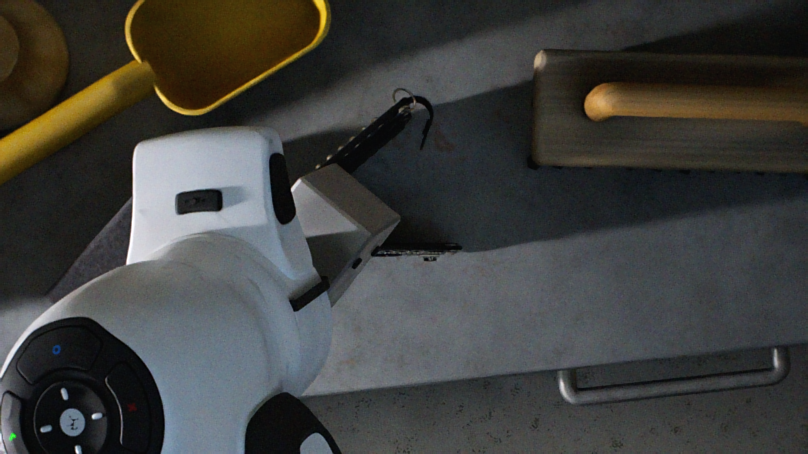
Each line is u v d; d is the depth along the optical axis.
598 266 1.035
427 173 1.033
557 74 0.969
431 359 1.037
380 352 1.037
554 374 1.893
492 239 1.034
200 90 1.026
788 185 1.033
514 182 1.033
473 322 1.036
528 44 1.030
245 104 1.031
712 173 1.033
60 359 0.625
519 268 1.035
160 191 0.756
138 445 0.618
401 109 0.944
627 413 1.895
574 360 1.037
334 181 0.816
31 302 1.035
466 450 1.896
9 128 1.029
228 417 0.655
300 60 1.030
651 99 0.920
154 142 0.760
